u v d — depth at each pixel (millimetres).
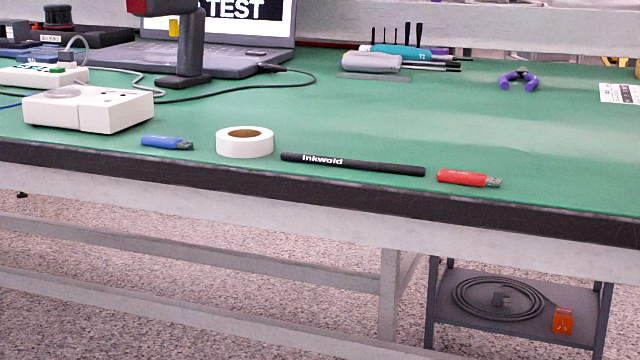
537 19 1274
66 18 1454
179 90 1026
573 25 1257
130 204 792
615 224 581
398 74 1172
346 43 1503
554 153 745
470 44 1327
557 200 609
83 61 1185
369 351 1482
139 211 2735
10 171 838
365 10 1375
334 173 671
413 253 1915
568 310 1641
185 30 1045
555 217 597
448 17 1326
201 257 1929
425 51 1239
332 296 2104
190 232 2547
